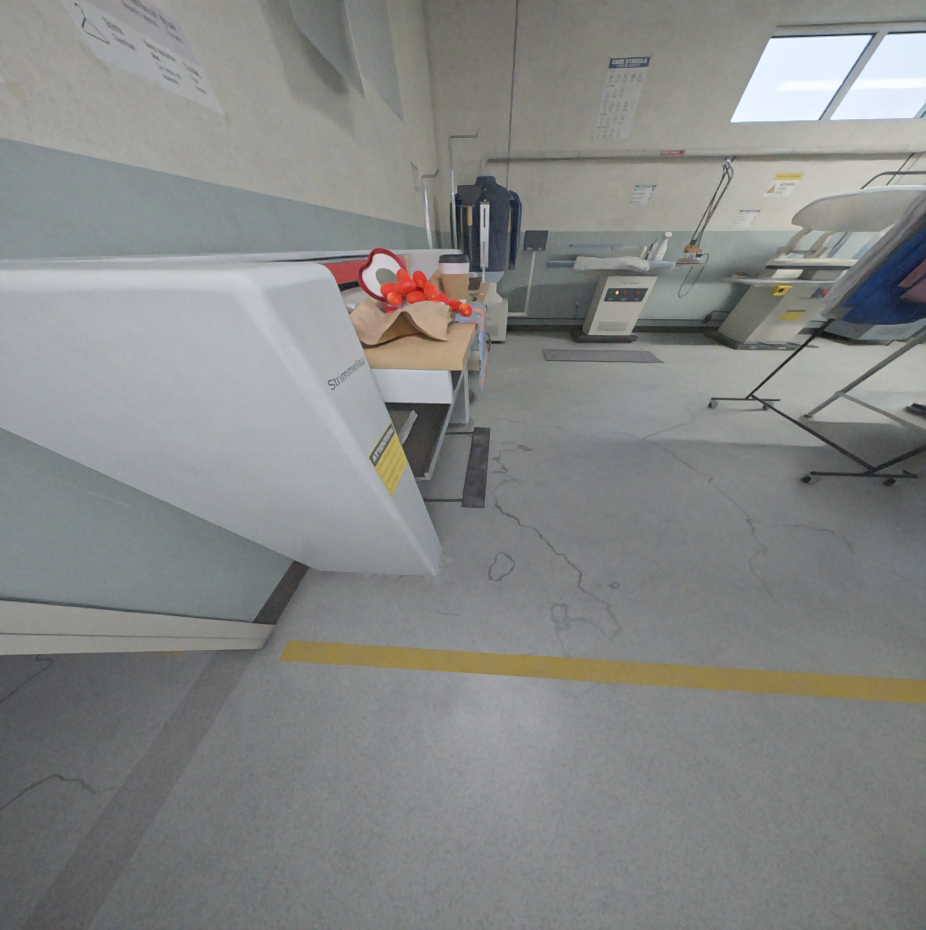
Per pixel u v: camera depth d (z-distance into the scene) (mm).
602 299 2901
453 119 2248
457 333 442
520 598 907
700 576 966
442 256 528
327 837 542
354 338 303
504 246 2584
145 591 522
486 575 970
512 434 1692
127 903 488
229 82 621
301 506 469
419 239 2077
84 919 476
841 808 568
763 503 1238
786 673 747
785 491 1297
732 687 724
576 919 475
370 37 1208
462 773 607
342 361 282
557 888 498
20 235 365
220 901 489
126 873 511
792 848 531
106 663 768
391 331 391
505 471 1416
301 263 235
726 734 654
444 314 383
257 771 610
